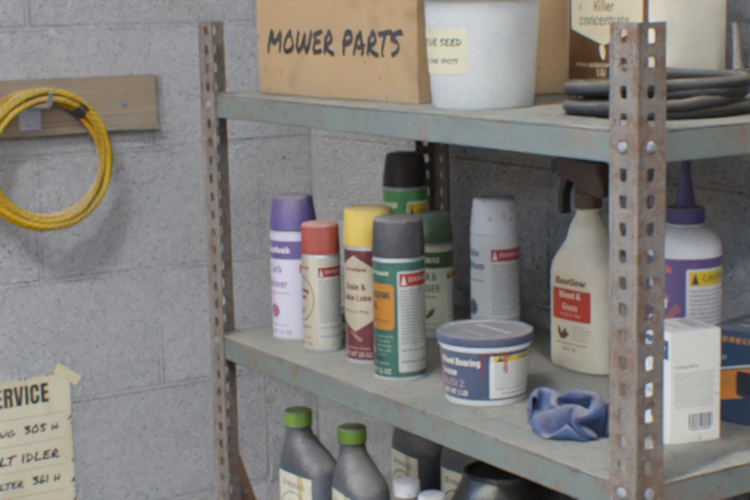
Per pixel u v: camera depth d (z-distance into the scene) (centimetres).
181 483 269.5
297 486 218.0
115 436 261.7
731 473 153.9
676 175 197.3
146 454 265.2
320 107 189.4
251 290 272.4
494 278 205.4
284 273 213.2
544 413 165.7
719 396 162.6
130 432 263.1
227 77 264.9
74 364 256.2
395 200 220.6
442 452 220.8
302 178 275.2
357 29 191.8
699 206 179.2
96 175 254.3
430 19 173.7
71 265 253.9
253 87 267.8
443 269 213.1
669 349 159.9
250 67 267.1
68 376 255.4
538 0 173.6
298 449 218.4
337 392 193.0
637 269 143.2
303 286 207.1
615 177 144.5
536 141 154.4
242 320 272.1
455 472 217.9
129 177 257.5
